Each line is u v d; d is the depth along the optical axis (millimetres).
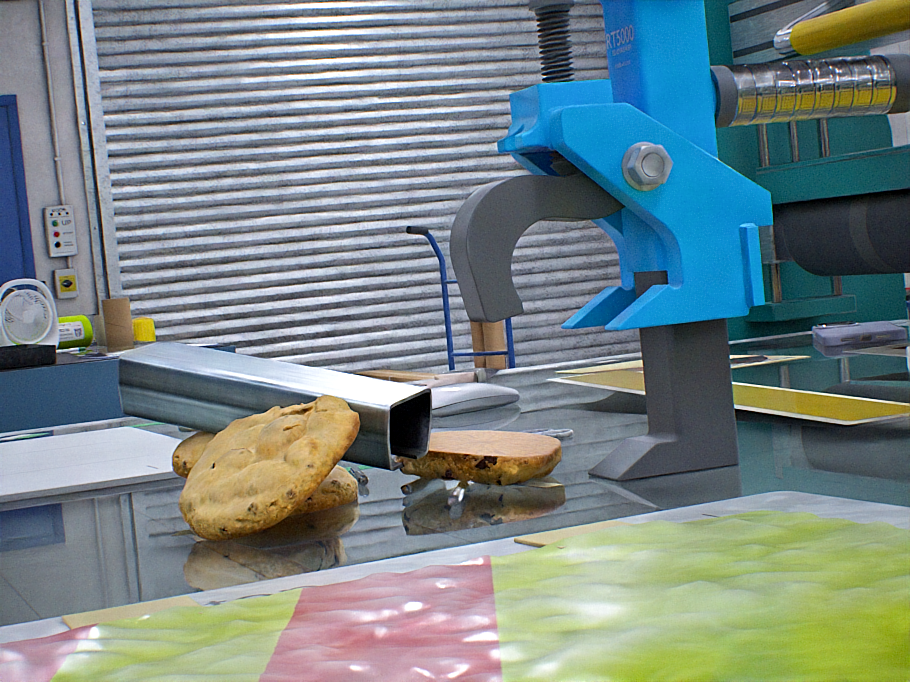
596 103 887
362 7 9706
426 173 9858
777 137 2024
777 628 523
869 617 525
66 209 9095
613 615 561
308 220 9601
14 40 9064
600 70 10256
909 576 569
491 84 9996
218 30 9409
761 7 1929
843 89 937
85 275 9209
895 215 1720
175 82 9326
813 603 552
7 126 9058
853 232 1789
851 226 1791
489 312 880
